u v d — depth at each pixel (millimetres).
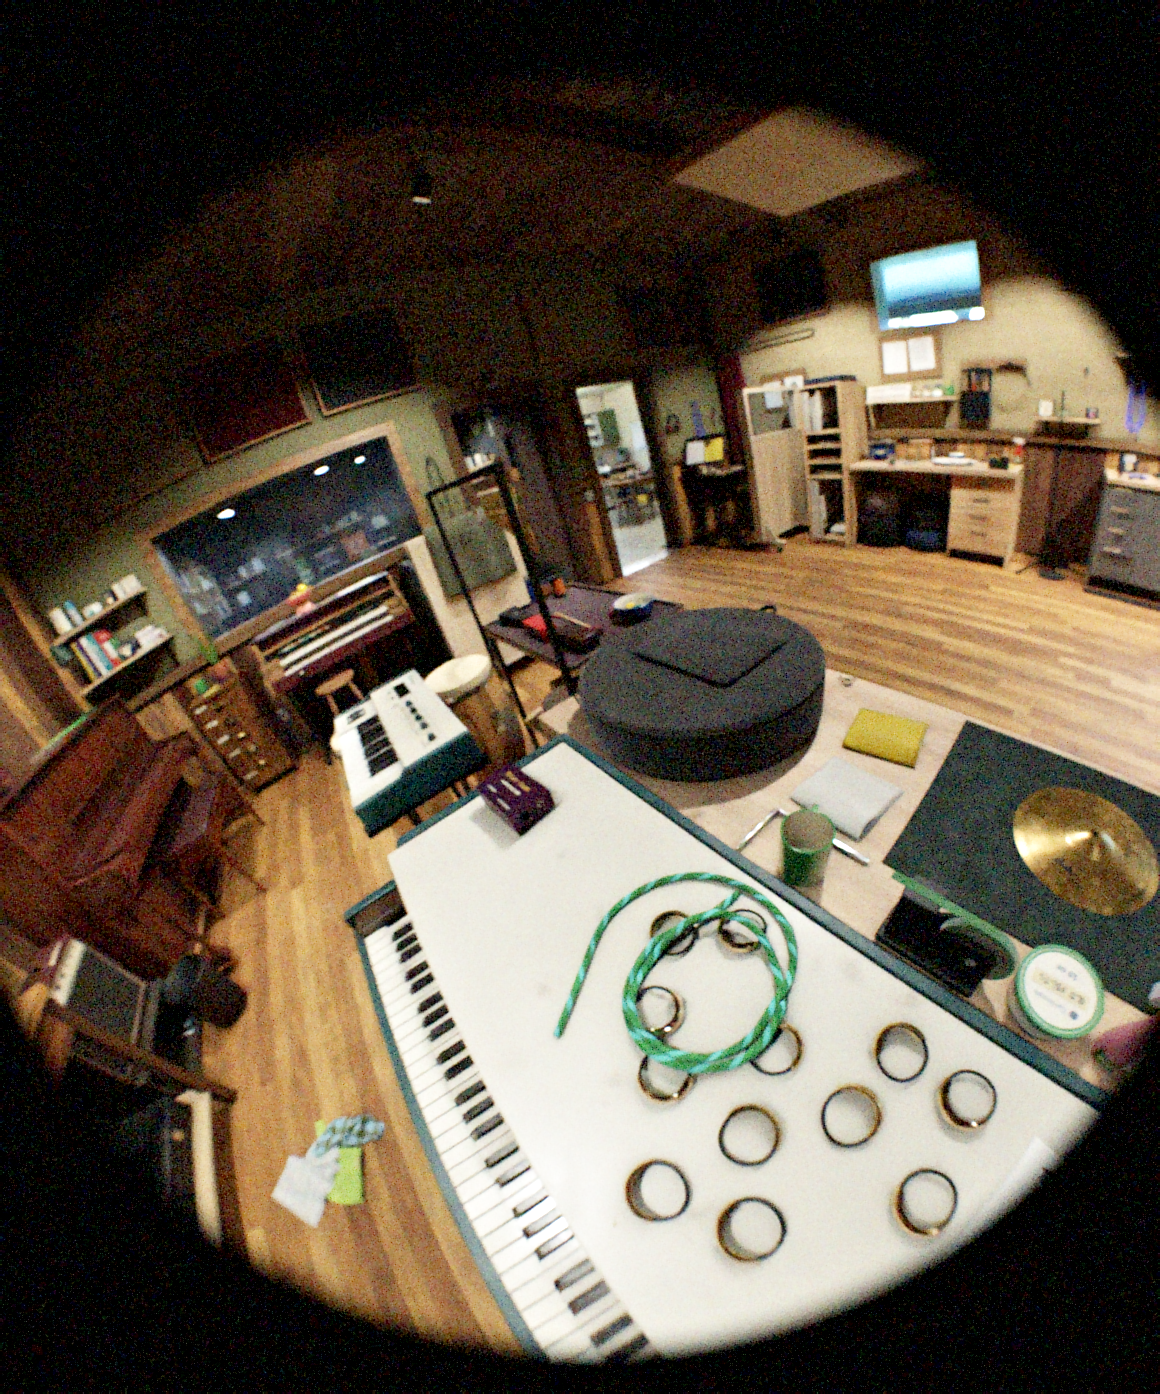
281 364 2141
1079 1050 259
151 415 1779
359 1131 911
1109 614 1843
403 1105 996
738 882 517
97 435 1607
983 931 342
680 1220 244
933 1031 306
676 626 1065
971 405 2487
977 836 524
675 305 3609
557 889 596
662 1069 366
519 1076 389
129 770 1752
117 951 1159
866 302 2662
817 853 517
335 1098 1023
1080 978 288
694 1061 354
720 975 435
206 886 1902
